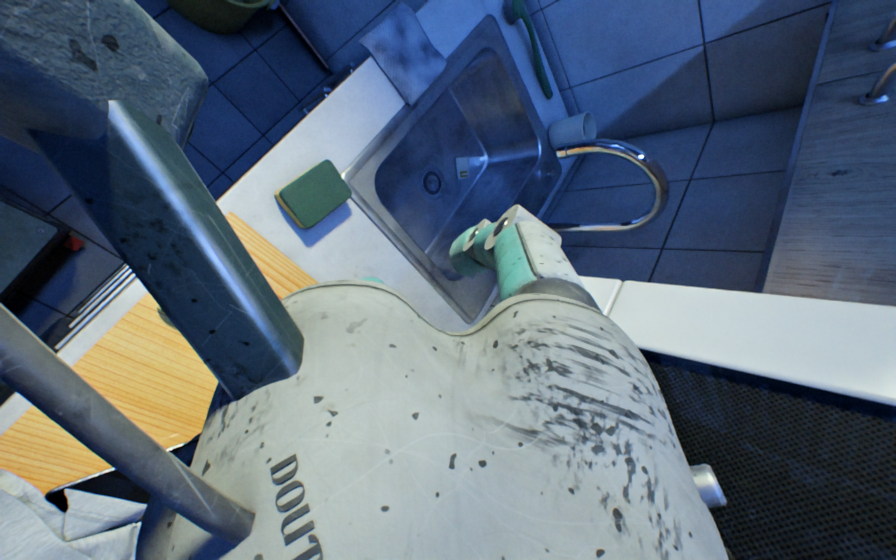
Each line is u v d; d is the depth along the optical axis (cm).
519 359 6.0
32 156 93.4
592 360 5.7
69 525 39.5
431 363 5.6
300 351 5.3
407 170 86.9
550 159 96.4
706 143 81.0
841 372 14.1
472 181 101.8
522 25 83.6
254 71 124.6
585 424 5.3
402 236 67.3
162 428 45.9
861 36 39.4
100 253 103.9
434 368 5.6
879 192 28.6
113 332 41.9
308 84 136.9
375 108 61.1
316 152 55.4
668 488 5.1
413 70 64.3
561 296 7.9
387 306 6.2
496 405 5.6
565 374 5.6
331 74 142.2
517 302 6.9
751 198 66.2
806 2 61.7
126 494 42.8
